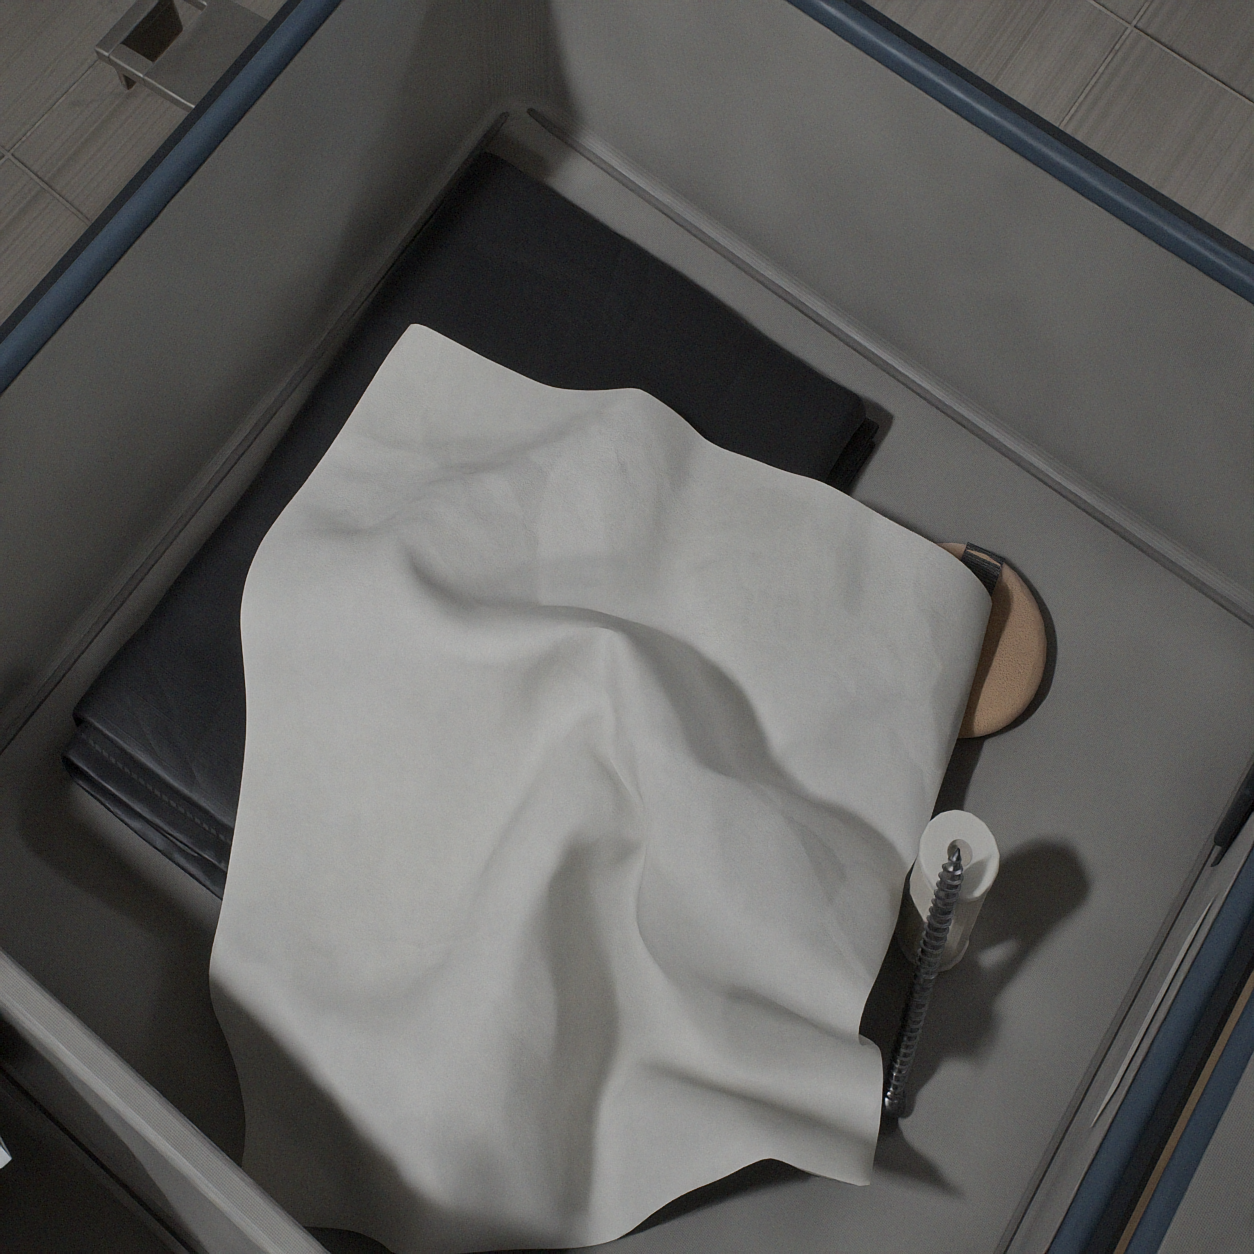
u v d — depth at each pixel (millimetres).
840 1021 573
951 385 733
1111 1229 498
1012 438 727
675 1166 598
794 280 752
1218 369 640
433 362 709
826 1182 622
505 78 775
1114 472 705
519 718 629
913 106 652
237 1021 617
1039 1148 628
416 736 630
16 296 1398
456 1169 582
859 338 746
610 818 614
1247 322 619
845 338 746
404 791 633
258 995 611
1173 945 650
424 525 648
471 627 621
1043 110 1476
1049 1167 624
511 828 621
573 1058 618
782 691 656
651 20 711
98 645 692
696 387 714
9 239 1417
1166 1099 511
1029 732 684
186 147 625
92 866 660
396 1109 586
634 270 734
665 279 733
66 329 607
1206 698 690
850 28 650
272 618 639
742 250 760
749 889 586
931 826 611
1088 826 671
